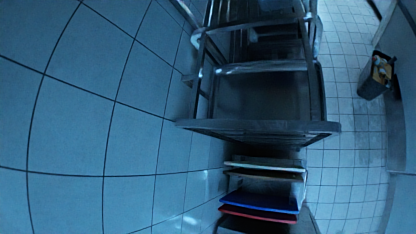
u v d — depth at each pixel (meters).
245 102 0.736
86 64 0.300
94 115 0.329
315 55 0.562
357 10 1.443
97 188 0.321
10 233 0.085
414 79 0.567
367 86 1.095
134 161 0.437
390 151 0.968
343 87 1.472
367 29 1.353
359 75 1.382
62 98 0.254
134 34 0.419
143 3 0.429
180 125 0.500
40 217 0.171
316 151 1.495
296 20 0.415
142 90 0.466
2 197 0.101
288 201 0.825
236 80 0.784
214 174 0.940
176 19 0.591
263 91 0.708
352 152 1.287
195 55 0.733
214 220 0.961
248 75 0.760
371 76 0.956
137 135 0.451
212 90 0.789
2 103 0.128
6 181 0.120
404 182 0.668
